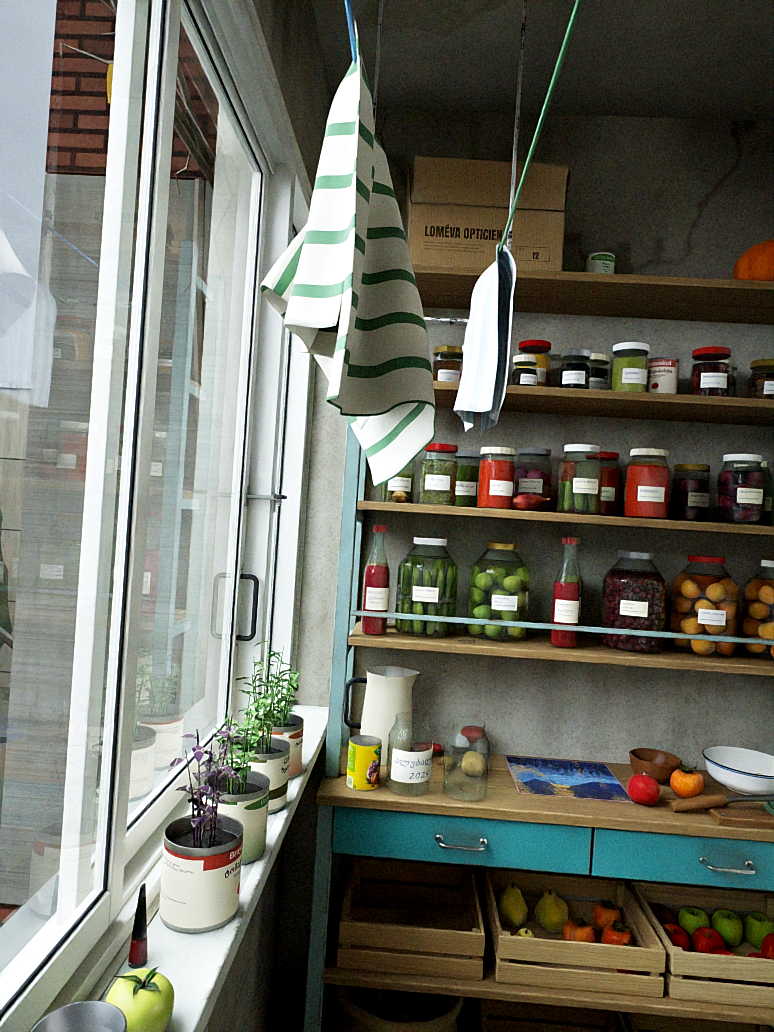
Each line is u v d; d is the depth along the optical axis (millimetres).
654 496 1565
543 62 1622
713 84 1661
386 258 695
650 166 1808
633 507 1589
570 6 1443
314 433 1840
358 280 592
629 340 1806
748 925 1684
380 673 1782
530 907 1766
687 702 1791
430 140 1833
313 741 1545
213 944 805
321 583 1835
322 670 1833
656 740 1793
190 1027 675
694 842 1449
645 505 1571
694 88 1681
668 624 1795
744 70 1605
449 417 1825
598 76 1659
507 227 915
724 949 1585
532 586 1811
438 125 1833
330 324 596
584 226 1814
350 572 1571
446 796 1504
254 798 995
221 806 982
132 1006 640
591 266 1706
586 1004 1457
